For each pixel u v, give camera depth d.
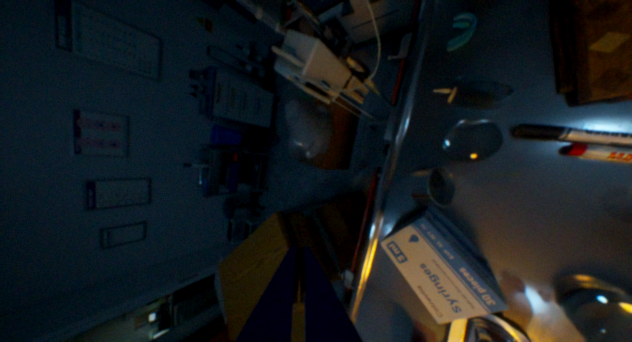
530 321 0.249
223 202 2.541
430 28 0.345
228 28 2.067
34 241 1.371
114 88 1.507
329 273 1.121
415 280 0.284
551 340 0.235
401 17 0.886
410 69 0.362
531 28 0.254
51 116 1.302
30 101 1.224
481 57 0.292
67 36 1.272
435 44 0.339
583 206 0.220
